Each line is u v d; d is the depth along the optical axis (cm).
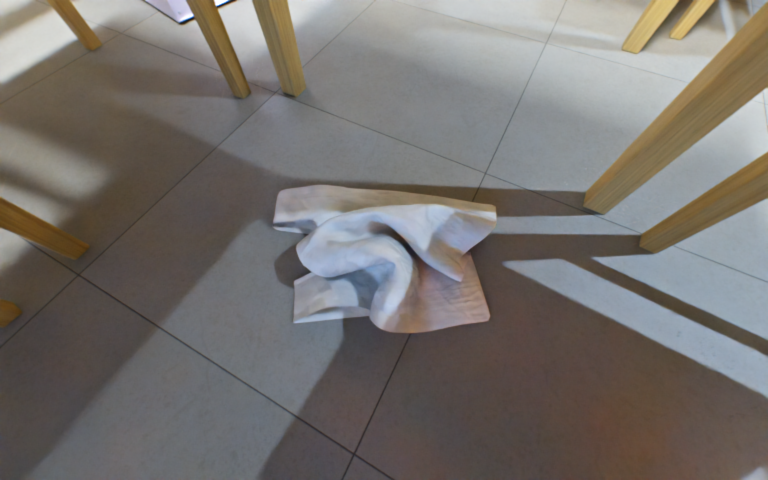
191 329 39.5
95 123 57.2
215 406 35.4
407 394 36.2
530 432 34.5
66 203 48.6
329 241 37.0
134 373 36.9
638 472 32.9
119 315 40.2
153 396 35.8
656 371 37.8
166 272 43.2
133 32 71.9
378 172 52.4
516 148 55.5
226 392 36.1
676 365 38.1
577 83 64.8
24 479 31.9
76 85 62.4
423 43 71.2
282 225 46.9
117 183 50.6
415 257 43.3
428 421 34.9
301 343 38.8
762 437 34.6
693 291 42.8
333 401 35.8
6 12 75.3
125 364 37.4
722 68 28.8
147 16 75.3
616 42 72.5
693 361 38.4
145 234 46.1
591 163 54.0
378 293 37.2
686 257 45.4
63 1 60.4
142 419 34.6
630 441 34.2
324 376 37.0
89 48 67.8
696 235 47.2
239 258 44.4
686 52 70.8
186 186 50.5
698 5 67.2
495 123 58.6
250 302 41.3
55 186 50.1
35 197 49.0
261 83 63.5
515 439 34.2
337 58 68.0
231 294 41.8
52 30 71.8
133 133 56.1
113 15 75.3
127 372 37.0
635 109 61.1
